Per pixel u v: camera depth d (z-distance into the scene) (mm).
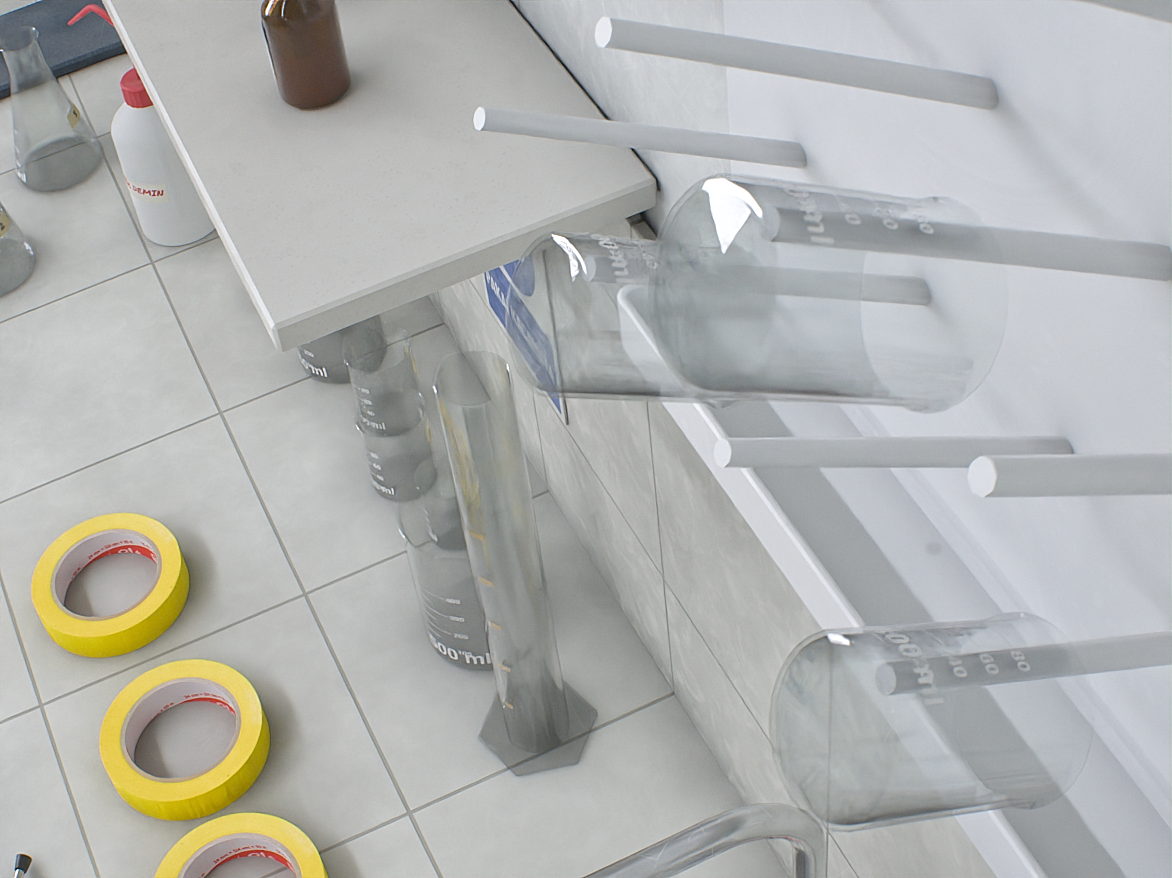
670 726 1212
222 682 1237
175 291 1540
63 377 1483
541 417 1287
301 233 892
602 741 1209
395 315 1495
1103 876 611
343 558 1331
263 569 1331
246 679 1236
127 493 1392
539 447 1329
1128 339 525
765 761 1080
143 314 1525
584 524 1288
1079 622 622
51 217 1623
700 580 1064
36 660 1292
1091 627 614
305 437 1414
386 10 1012
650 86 861
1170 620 561
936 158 593
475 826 1174
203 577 1330
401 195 904
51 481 1407
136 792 1183
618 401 1084
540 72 961
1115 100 484
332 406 1433
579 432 1201
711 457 741
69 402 1463
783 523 692
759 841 1148
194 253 1570
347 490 1374
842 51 627
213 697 1249
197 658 1282
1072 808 630
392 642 1277
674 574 1113
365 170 919
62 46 1778
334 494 1373
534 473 1369
